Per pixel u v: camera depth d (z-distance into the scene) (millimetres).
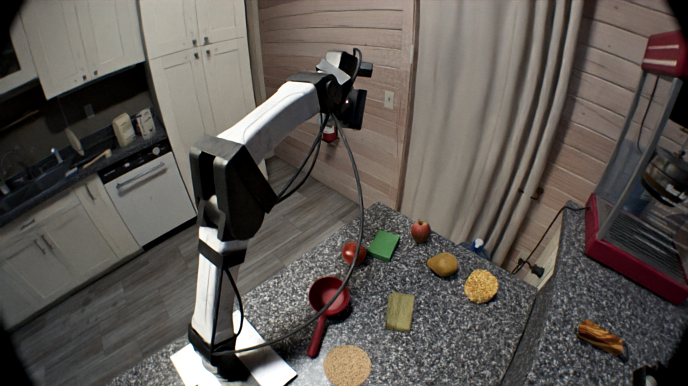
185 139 1677
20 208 799
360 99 603
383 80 1555
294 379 427
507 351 440
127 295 1390
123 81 1519
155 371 386
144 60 1382
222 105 1799
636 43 498
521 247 1319
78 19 865
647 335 221
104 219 1359
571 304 326
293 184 2568
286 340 502
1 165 780
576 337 273
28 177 1066
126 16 1114
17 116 857
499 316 519
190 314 1368
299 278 647
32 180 1056
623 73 594
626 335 240
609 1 505
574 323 295
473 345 469
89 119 1399
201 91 1615
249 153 298
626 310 277
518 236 1312
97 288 1372
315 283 574
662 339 201
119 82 1494
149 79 1483
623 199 310
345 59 468
